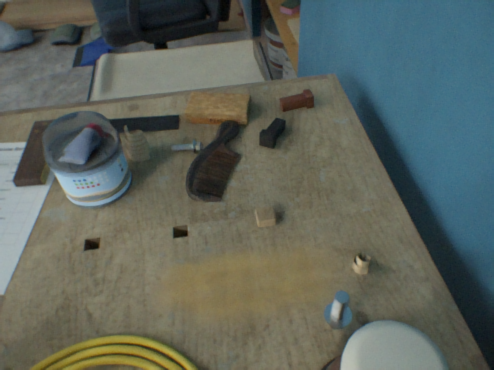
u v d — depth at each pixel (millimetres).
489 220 525
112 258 572
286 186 651
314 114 770
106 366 474
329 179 658
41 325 510
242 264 558
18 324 511
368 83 853
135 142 678
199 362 474
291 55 1645
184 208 628
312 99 767
